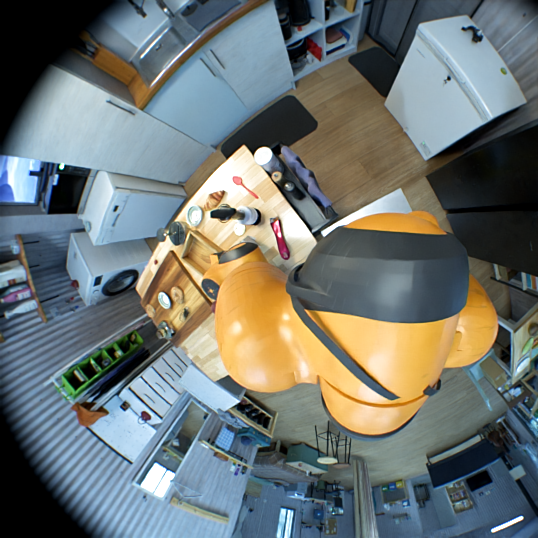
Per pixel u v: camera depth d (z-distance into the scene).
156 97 0.472
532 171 0.424
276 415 2.296
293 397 2.205
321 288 0.088
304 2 0.395
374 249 0.073
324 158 1.327
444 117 0.752
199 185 1.390
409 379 0.082
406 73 0.680
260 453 2.574
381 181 1.374
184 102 0.627
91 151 0.399
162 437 1.055
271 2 0.301
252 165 0.577
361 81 1.054
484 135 0.888
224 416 1.708
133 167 0.729
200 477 1.039
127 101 0.374
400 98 0.916
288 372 0.118
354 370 0.085
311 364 0.117
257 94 0.935
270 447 2.677
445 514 3.085
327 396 0.120
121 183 0.693
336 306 0.083
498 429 2.926
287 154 0.584
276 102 1.144
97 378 0.729
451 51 0.377
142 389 0.963
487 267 1.562
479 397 2.316
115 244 1.142
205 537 0.555
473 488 2.511
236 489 1.202
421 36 0.391
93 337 0.966
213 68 0.537
